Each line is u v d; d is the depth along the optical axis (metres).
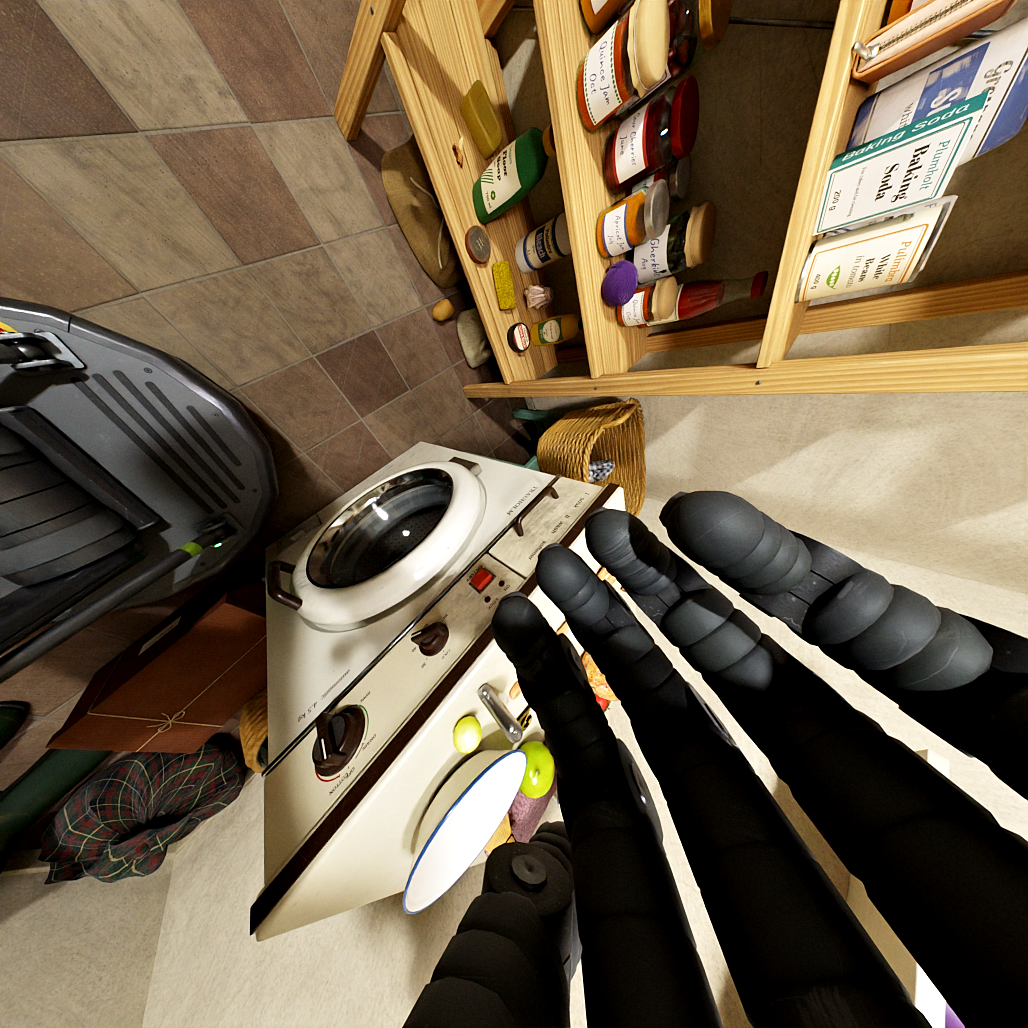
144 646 0.639
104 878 0.619
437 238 0.775
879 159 0.292
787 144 0.458
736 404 0.757
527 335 0.842
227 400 0.511
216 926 0.685
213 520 0.536
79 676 0.634
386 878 0.299
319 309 0.737
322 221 0.694
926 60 0.356
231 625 0.643
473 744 0.287
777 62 0.420
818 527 0.826
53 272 0.485
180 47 0.505
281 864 0.243
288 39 0.583
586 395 0.701
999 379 0.304
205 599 0.685
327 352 0.774
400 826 0.290
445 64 0.547
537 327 0.854
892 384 0.357
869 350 0.542
